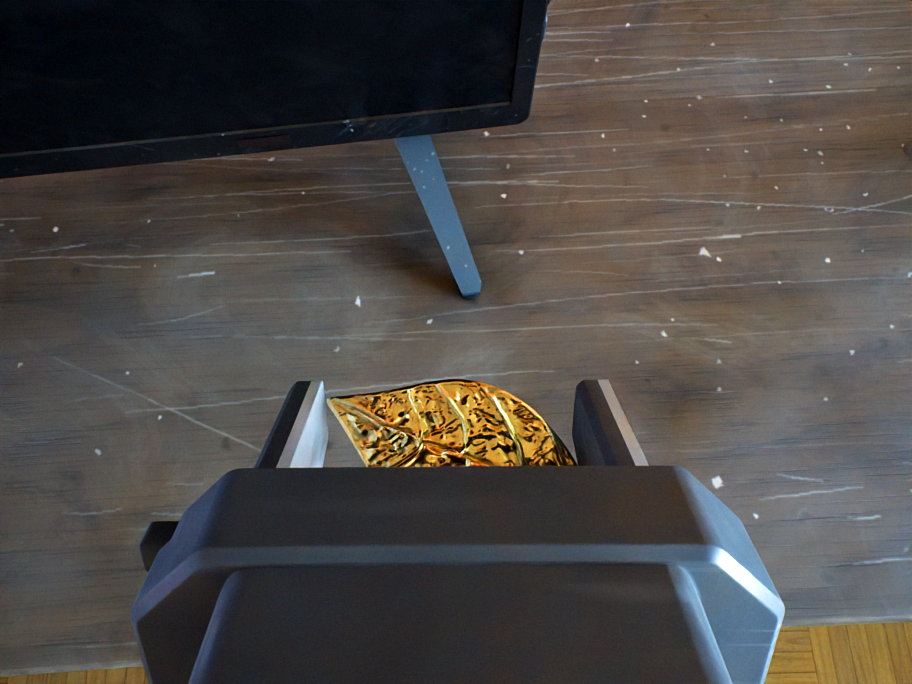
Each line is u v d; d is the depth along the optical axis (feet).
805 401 1.150
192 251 1.225
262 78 0.958
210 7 0.838
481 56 0.972
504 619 0.387
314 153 1.286
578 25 1.376
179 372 1.159
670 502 0.455
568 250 1.230
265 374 1.159
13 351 1.169
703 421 1.139
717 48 1.360
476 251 1.228
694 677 0.358
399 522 0.438
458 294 1.204
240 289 1.204
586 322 1.189
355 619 0.387
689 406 1.146
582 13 1.384
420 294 1.203
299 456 0.581
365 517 0.442
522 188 1.266
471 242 1.233
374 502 0.454
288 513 0.445
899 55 1.356
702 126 1.307
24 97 0.938
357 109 1.042
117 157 1.071
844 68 1.347
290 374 1.159
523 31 0.933
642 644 0.374
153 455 1.118
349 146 1.291
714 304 1.200
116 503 1.095
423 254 1.226
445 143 1.294
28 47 0.861
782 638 3.368
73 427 1.131
